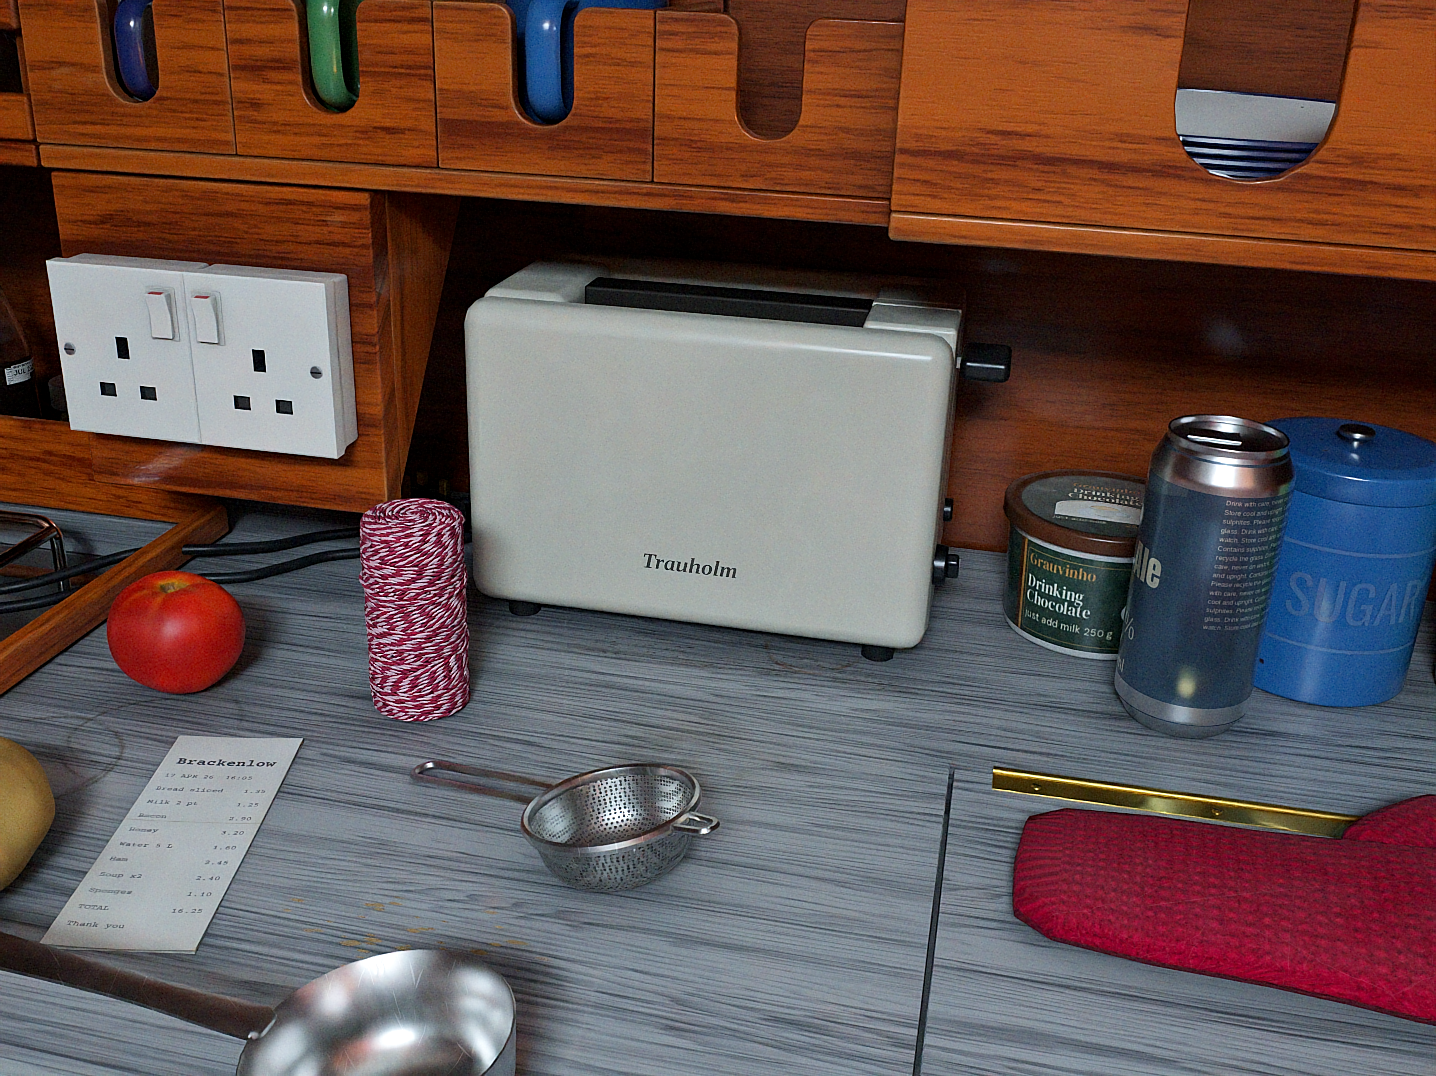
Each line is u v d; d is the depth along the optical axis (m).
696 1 0.814
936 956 0.534
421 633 0.658
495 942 0.533
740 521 0.724
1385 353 0.807
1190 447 0.641
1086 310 0.834
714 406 0.703
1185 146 0.561
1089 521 0.754
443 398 0.944
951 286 0.790
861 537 0.713
